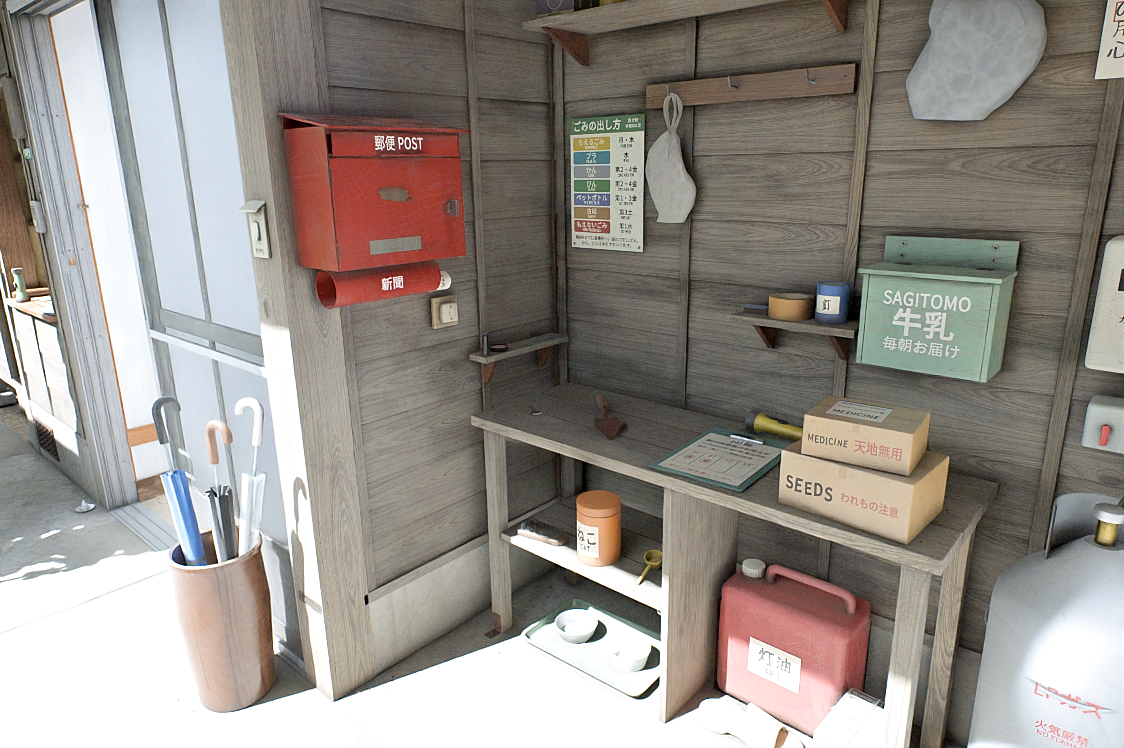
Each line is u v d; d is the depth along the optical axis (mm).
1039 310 1481
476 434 2205
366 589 1977
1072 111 1380
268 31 1537
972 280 1409
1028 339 1509
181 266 2060
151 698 1983
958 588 1630
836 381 1791
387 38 1764
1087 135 1371
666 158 1919
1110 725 1256
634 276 2148
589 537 1939
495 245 2139
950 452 1660
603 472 2401
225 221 1817
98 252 2909
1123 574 1281
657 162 1943
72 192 2808
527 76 2123
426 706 1936
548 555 2028
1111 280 1299
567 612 2266
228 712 1926
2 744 1831
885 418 1392
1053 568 1345
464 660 2115
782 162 1778
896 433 1328
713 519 1874
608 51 2042
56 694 2005
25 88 2647
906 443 1322
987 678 1436
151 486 3197
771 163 1797
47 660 2146
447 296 2008
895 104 1582
